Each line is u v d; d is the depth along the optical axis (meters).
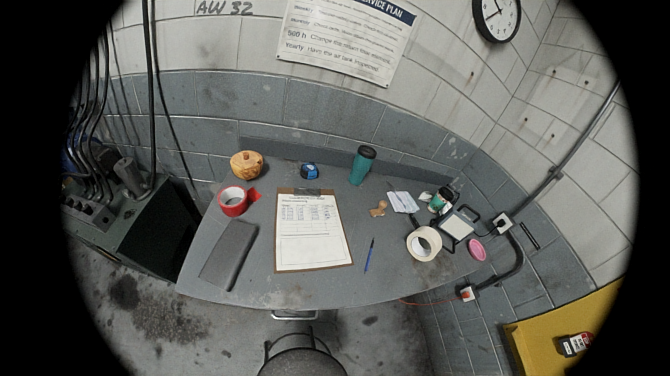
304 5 0.294
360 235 0.505
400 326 0.921
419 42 0.413
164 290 0.532
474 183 0.834
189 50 0.285
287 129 0.608
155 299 0.455
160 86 0.318
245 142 0.589
